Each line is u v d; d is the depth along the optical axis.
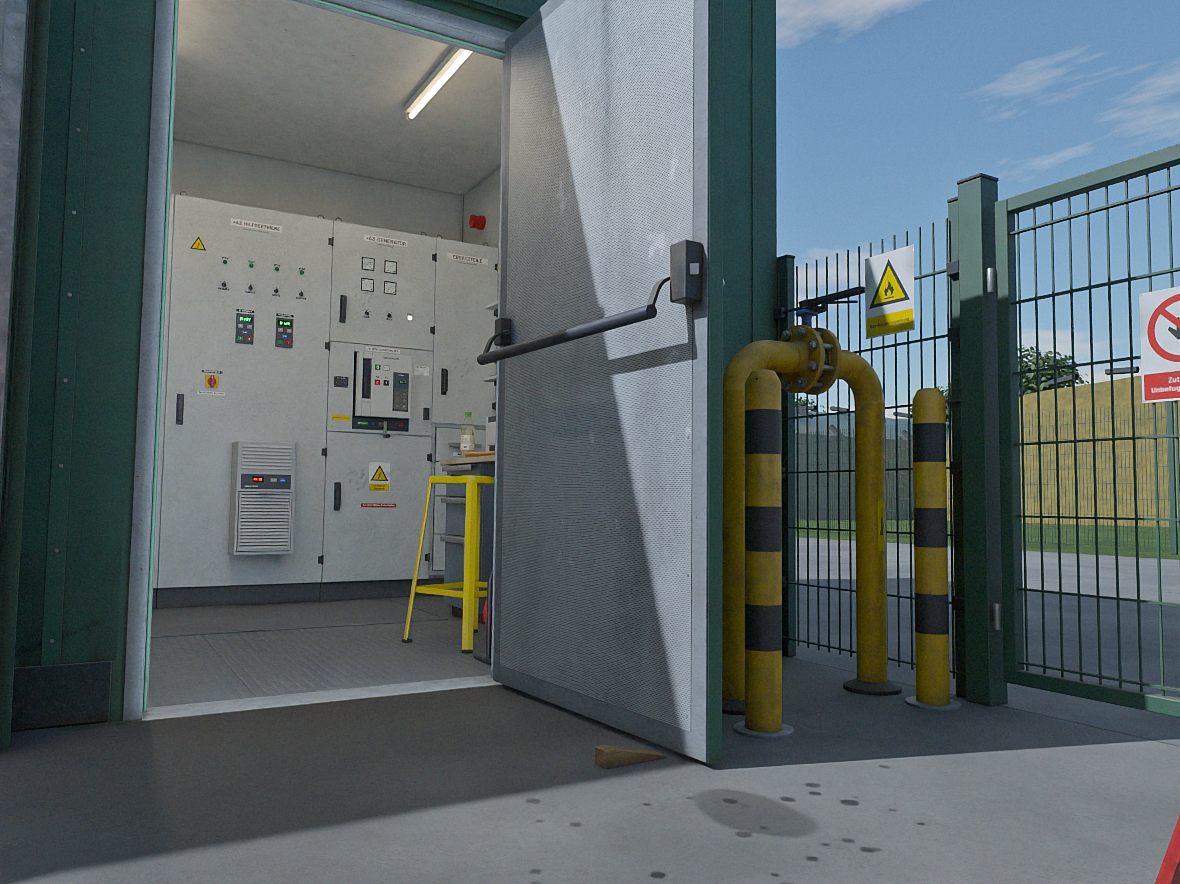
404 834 1.475
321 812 1.573
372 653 3.193
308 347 4.809
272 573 4.655
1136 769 1.889
